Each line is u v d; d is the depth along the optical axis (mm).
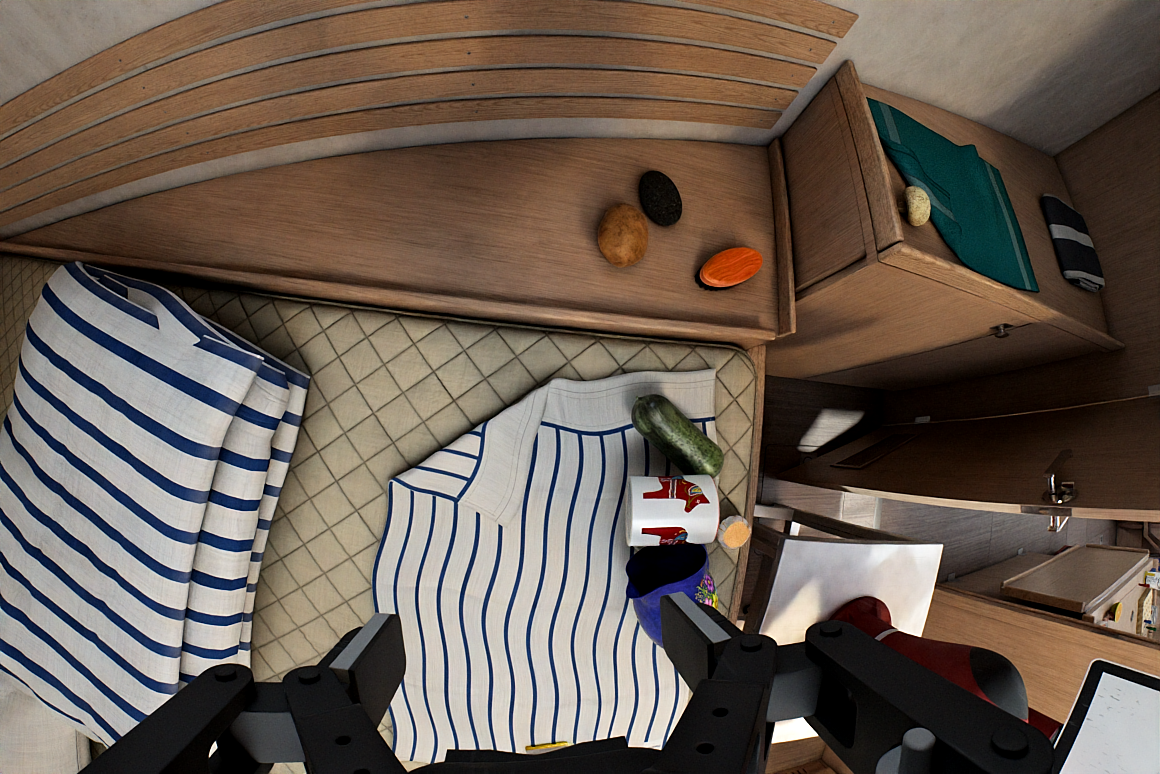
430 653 375
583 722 362
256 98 419
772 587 508
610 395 506
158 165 452
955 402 989
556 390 497
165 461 248
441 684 361
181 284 477
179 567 229
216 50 319
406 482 428
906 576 525
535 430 479
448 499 439
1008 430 686
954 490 574
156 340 296
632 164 638
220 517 285
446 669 370
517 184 600
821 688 53
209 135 441
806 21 408
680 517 373
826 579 516
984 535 1209
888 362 874
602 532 453
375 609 382
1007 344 597
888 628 425
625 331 551
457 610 399
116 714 128
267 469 344
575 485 467
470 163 601
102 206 485
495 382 500
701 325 532
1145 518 184
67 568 175
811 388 1321
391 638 82
